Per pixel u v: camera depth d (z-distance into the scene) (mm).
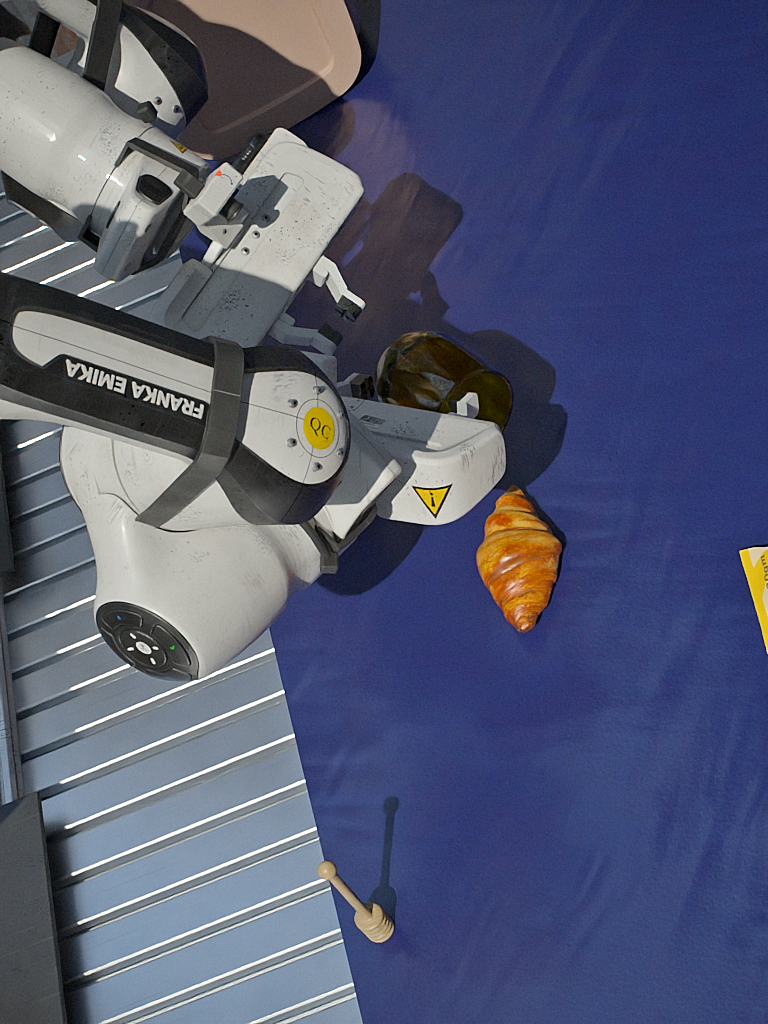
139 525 898
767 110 1394
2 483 1390
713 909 1014
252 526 943
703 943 1004
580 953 1025
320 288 1441
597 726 1111
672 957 1005
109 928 1141
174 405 795
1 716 1252
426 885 1084
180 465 854
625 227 1368
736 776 1059
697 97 1430
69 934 1160
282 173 1138
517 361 1321
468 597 1205
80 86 1095
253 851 1140
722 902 1015
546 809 1088
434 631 1197
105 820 1208
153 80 1171
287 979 1077
